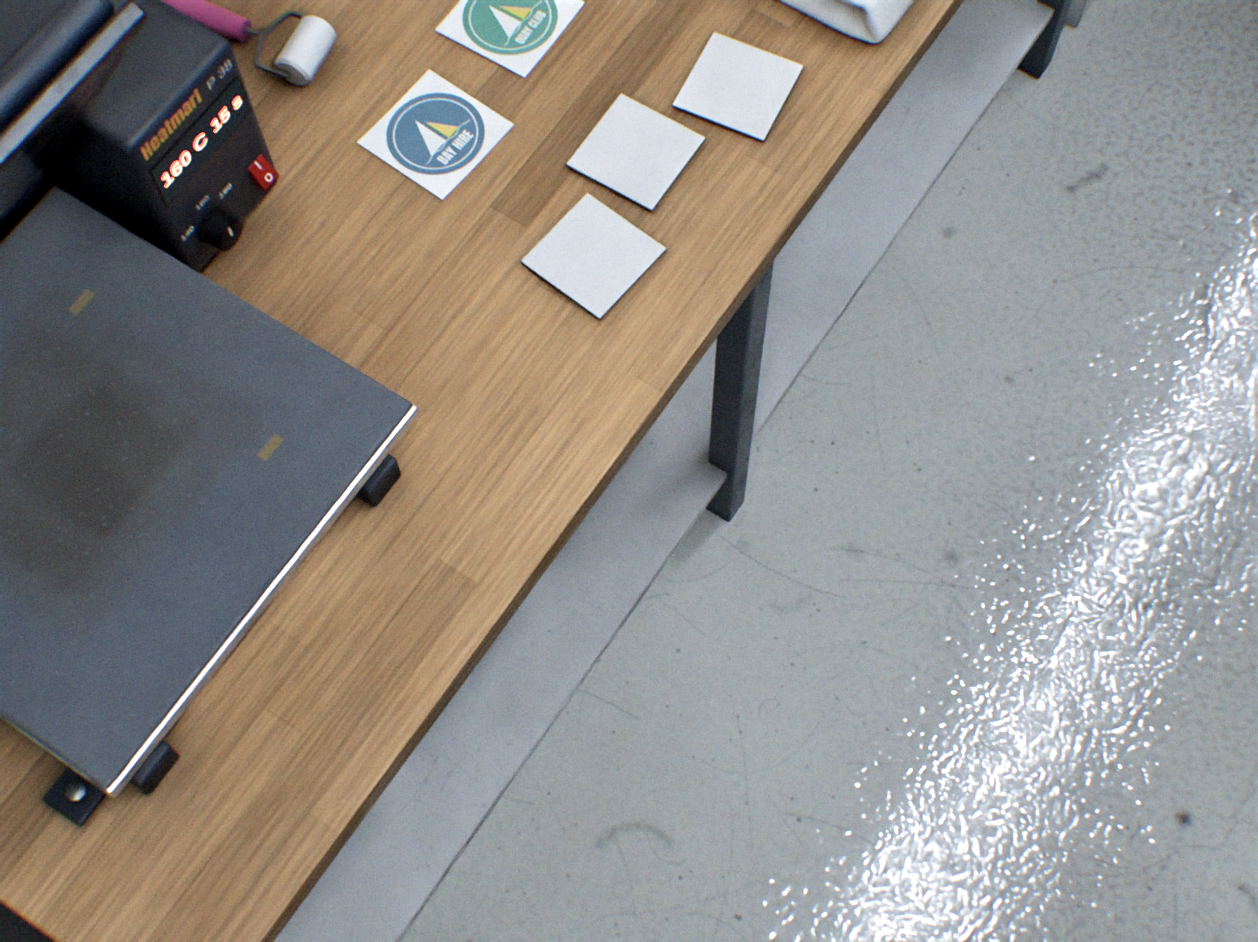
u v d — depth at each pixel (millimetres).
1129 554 2346
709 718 2263
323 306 1599
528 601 2160
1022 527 2363
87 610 1343
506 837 2206
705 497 2212
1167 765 2232
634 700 2274
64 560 1359
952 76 2460
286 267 1615
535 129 1672
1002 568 2340
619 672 2289
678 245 1620
